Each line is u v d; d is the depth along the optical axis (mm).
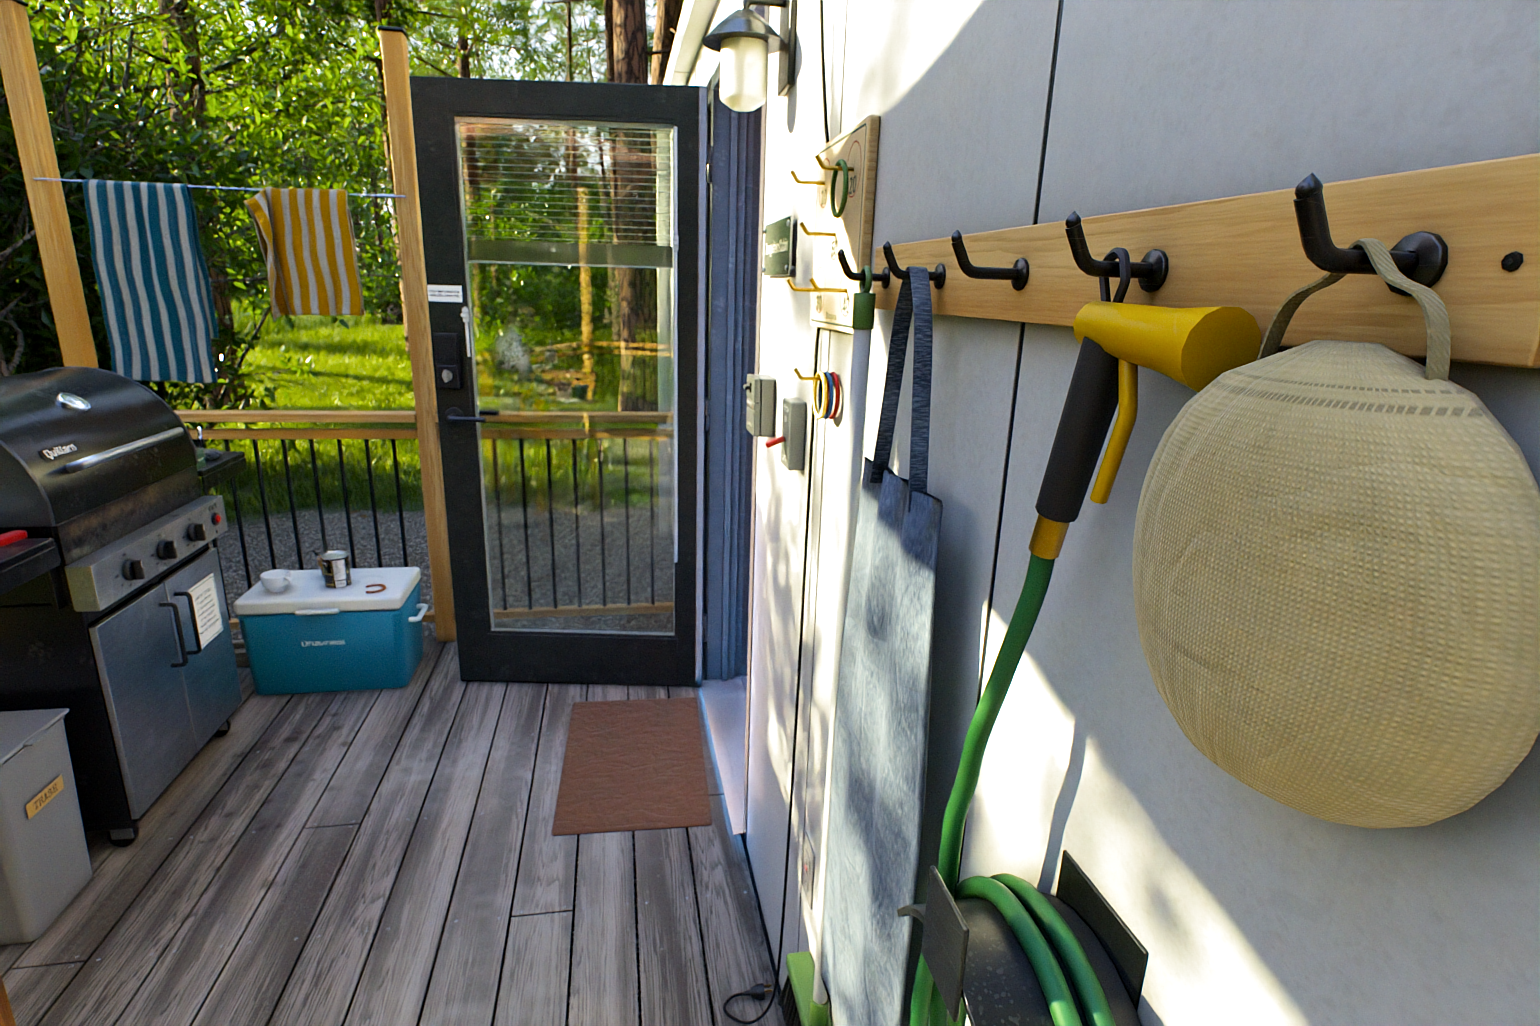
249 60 15239
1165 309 410
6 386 1948
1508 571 251
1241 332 378
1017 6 643
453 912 1915
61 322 2776
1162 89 477
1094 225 519
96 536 1948
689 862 2106
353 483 5798
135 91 13961
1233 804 434
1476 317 291
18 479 1758
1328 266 302
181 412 2935
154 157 4835
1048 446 611
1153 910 502
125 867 2026
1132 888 522
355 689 2924
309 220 2796
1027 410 641
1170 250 449
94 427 2031
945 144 786
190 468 2384
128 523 2076
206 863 2049
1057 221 592
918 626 767
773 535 1702
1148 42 488
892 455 957
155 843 2115
